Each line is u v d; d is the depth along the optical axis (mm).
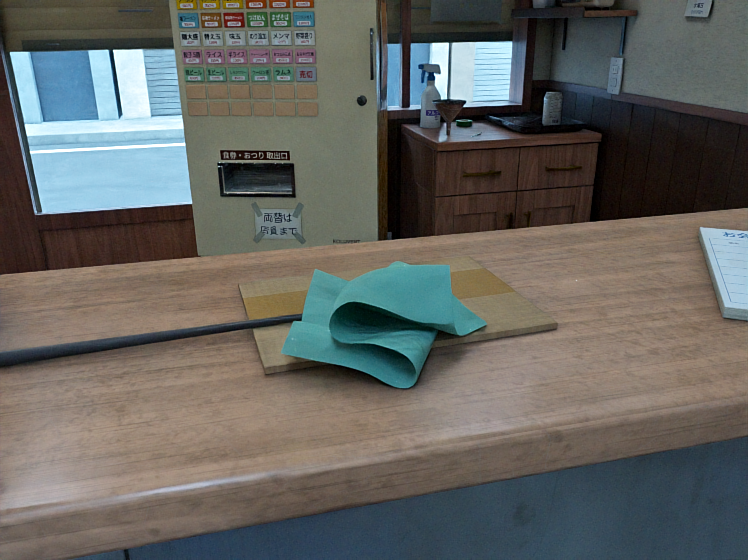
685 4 1919
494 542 364
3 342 391
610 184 2368
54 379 350
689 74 1932
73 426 309
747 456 390
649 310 423
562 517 370
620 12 2114
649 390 333
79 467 280
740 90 1755
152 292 460
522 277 478
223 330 387
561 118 2549
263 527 322
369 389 337
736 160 1792
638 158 2200
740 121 1758
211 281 478
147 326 409
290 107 1956
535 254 524
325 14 1852
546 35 2639
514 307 418
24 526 257
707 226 588
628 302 435
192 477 274
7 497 263
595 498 371
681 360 361
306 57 1897
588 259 512
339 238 2097
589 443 314
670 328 398
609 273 484
